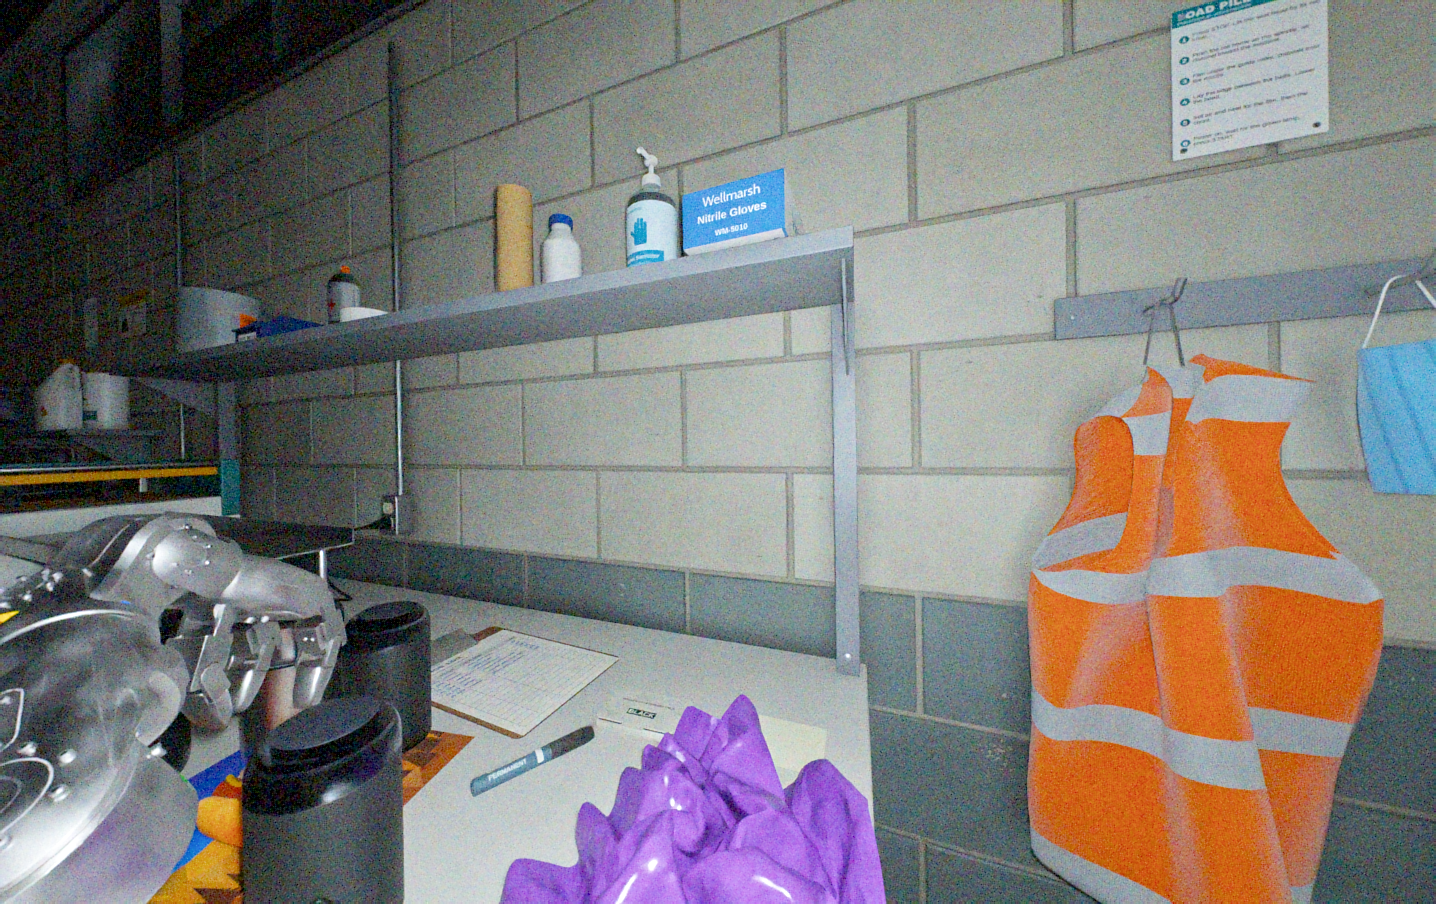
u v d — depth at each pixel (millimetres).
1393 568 514
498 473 1035
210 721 320
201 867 384
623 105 898
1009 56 650
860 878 328
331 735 311
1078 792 570
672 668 713
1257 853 451
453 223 1085
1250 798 458
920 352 698
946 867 691
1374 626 461
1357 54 521
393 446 1175
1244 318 553
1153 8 588
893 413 713
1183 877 499
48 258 2111
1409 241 506
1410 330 507
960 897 684
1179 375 529
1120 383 606
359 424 1228
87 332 1927
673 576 865
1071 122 622
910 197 706
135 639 217
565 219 780
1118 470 594
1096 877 556
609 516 920
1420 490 484
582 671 701
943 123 682
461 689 654
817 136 754
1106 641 565
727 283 586
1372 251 517
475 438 1063
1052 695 573
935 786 695
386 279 1180
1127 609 557
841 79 739
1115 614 551
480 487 1057
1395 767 514
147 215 1703
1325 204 531
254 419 1431
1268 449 493
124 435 1591
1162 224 587
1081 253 620
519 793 462
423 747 533
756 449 799
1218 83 563
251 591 327
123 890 166
